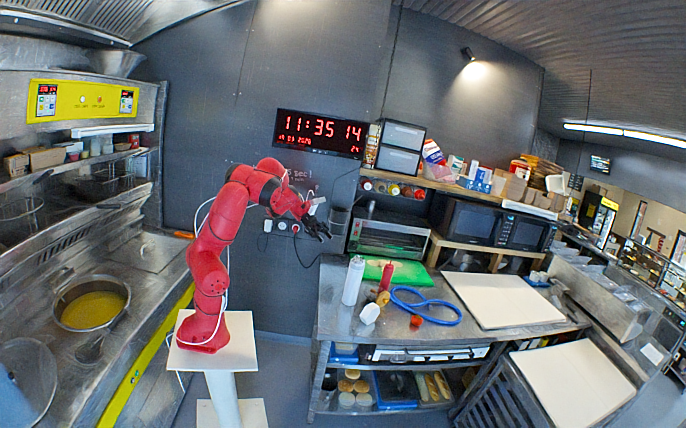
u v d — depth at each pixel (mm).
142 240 1332
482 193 1736
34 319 488
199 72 1319
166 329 1066
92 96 738
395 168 1771
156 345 955
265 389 1512
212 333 812
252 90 1392
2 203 494
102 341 615
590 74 1458
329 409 1285
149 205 1503
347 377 1551
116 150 1139
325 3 1243
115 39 1007
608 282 1369
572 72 1705
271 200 835
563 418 655
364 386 1461
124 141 1345
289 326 1945
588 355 1036
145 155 1383
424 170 1787
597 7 708
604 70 1306
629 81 1179
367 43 1345
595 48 1126
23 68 299
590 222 4830
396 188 1634
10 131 337
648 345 884
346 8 1262
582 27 990
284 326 1943
